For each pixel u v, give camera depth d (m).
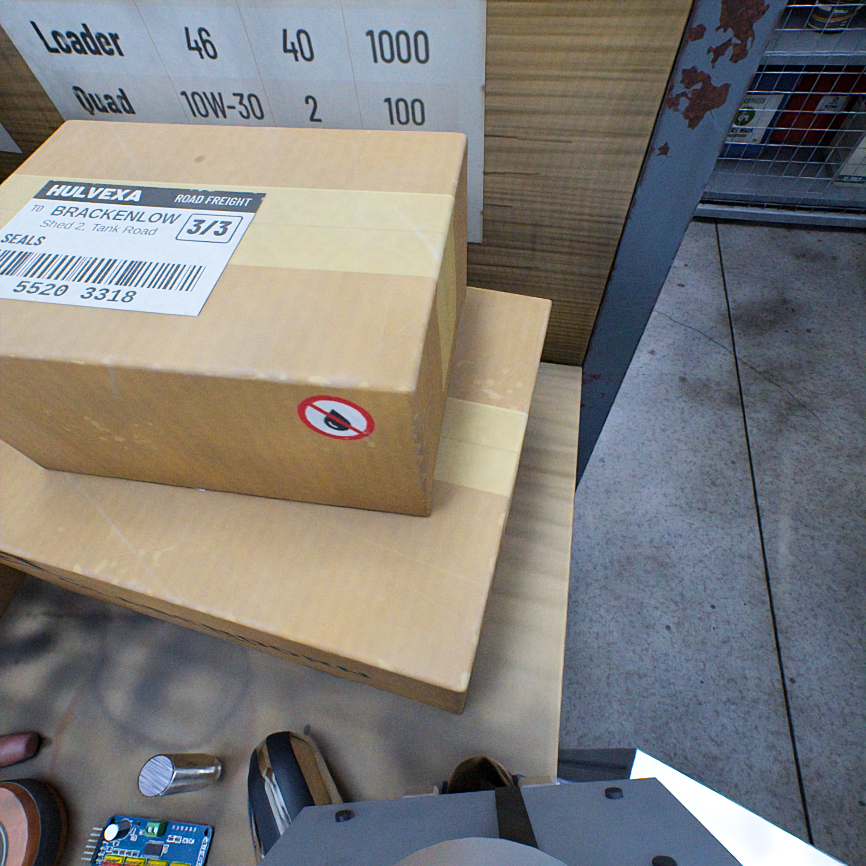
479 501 0.240
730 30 0.249
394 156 0.222
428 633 0.210
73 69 0.334
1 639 0.362
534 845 0.130
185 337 0.169
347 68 0.299
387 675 0.235
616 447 1.395
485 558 0.226
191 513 0.244
